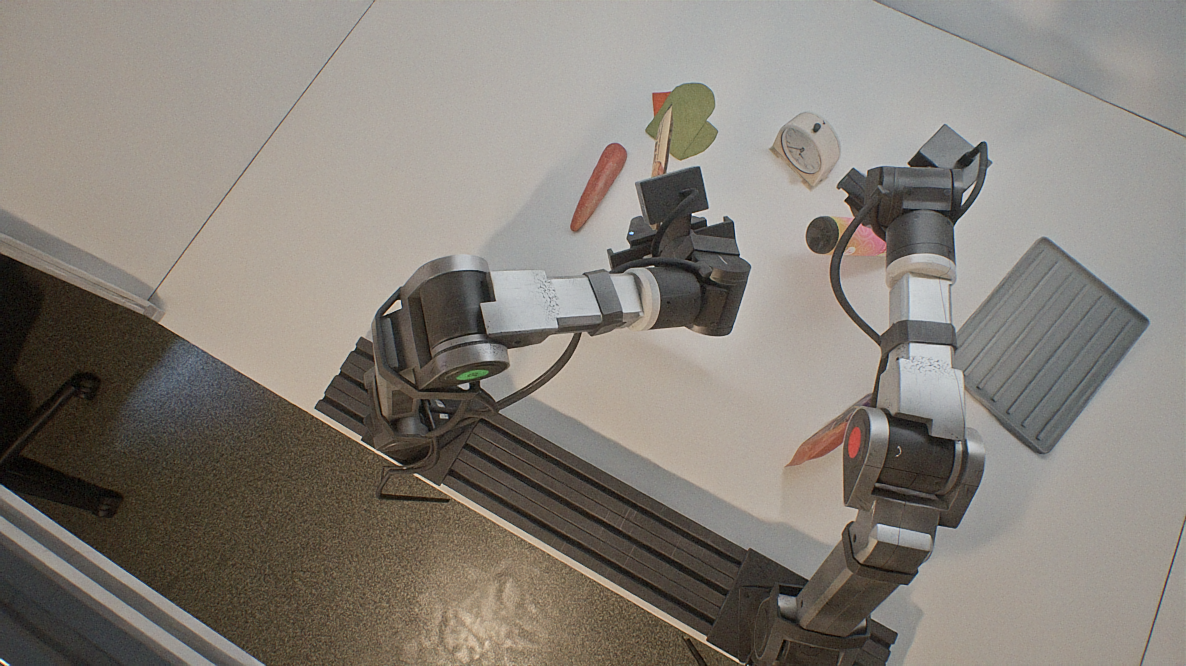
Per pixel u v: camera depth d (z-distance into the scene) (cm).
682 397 93.2
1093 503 88.5
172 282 98.9
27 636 12.9
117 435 165.1
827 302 96.7
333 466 162.4
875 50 108.1
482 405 88.6
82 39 71.5
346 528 158.4
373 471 161.9
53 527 14.9
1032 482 89.4
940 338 52.9
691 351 95.0
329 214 101.5
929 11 107.4
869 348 94.7
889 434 50.3
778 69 107.4
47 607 13.0
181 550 157.4
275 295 98.1
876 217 61.2
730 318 62.2
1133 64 97.5
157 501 160.6
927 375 51.6
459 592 154.2
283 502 160.2
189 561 156.7
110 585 14.2
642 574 83.2
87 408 167.0
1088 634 84.2
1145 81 98.8
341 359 95.4
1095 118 104.3
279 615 153.3
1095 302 95.5
